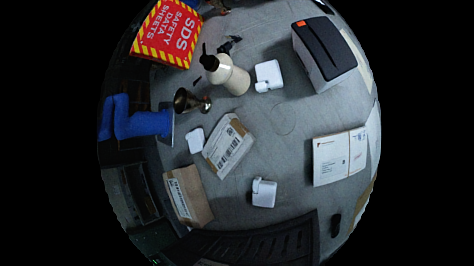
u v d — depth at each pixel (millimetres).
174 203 403
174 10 255
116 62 1534
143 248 800
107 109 190
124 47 1491
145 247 905
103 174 769
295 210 296
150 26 201
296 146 298
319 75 188
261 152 340
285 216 310
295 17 261
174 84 500
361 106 189
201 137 401
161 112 492
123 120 273
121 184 1503
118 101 249
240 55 355
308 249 145
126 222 988
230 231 390
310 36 167
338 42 133
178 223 825
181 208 383
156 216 2057
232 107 373
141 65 2801
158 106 556
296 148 299
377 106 116
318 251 109
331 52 150
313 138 257
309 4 215
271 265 159
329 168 232
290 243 207
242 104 359
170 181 398
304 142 289
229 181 387
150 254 862
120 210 1006
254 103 344
